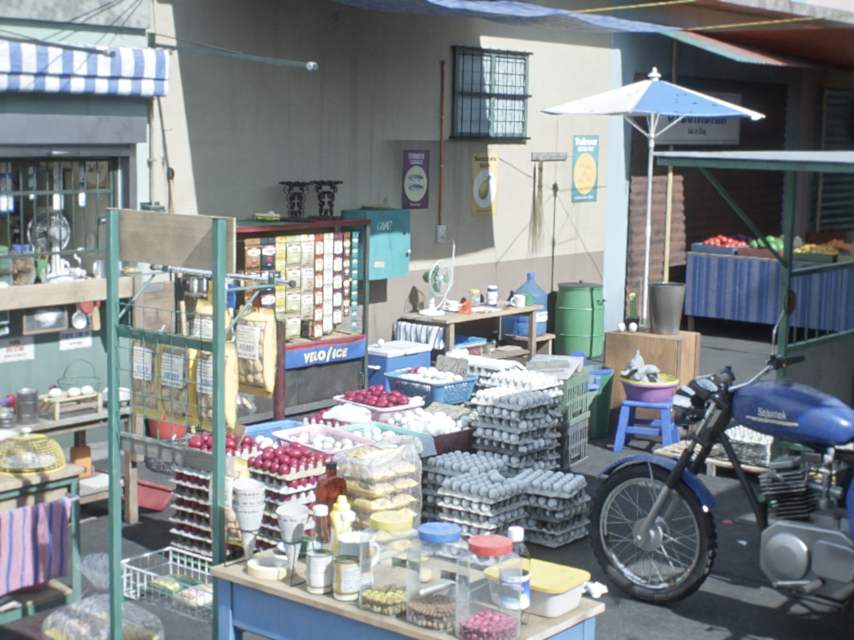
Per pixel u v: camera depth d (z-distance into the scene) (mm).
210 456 3714
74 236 8581
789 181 5514
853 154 5499
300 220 8888
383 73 9801
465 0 10089
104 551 6132
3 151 7400
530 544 6361
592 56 11817
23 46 7312
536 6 10191
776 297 12382
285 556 3668
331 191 9513
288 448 5816
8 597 4409
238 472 3767
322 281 9082
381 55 9766
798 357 5458
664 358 8453
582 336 11381
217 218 3576
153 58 7971
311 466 5726
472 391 7495
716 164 4868
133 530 6452
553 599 3226
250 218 8957
